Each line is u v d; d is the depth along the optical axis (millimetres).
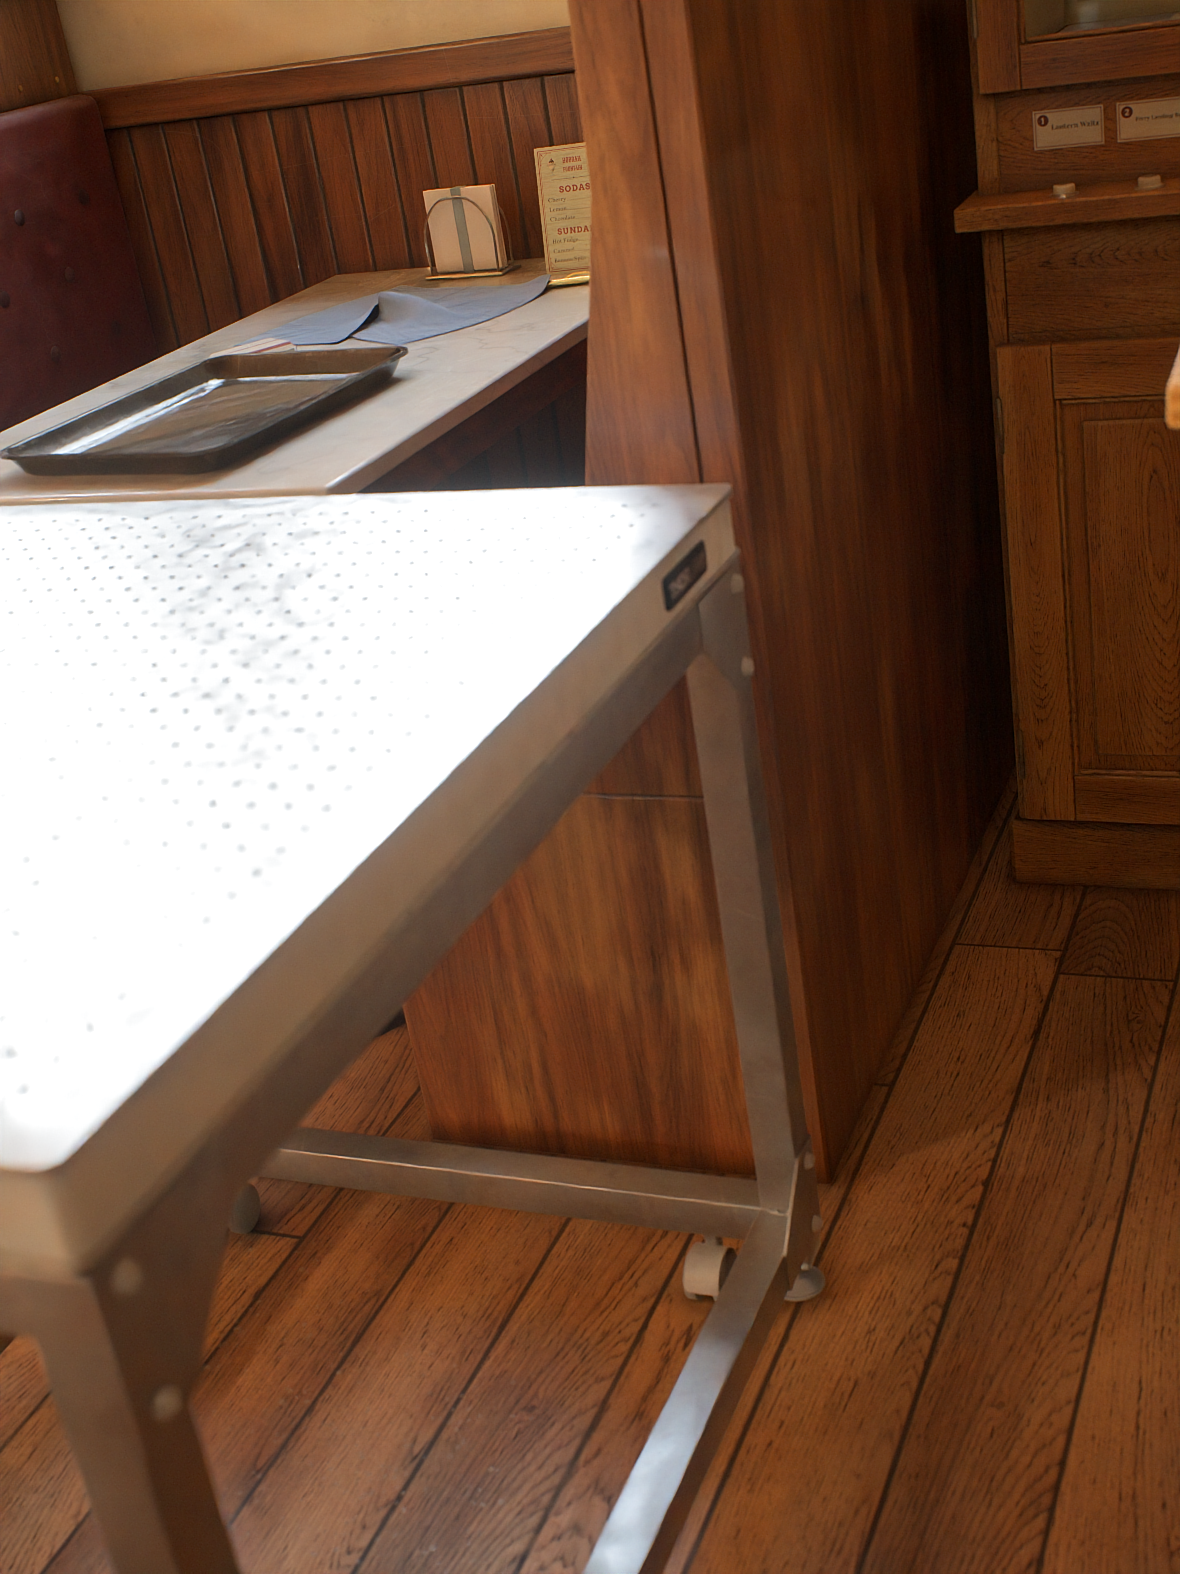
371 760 1132
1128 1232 1859
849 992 2036
